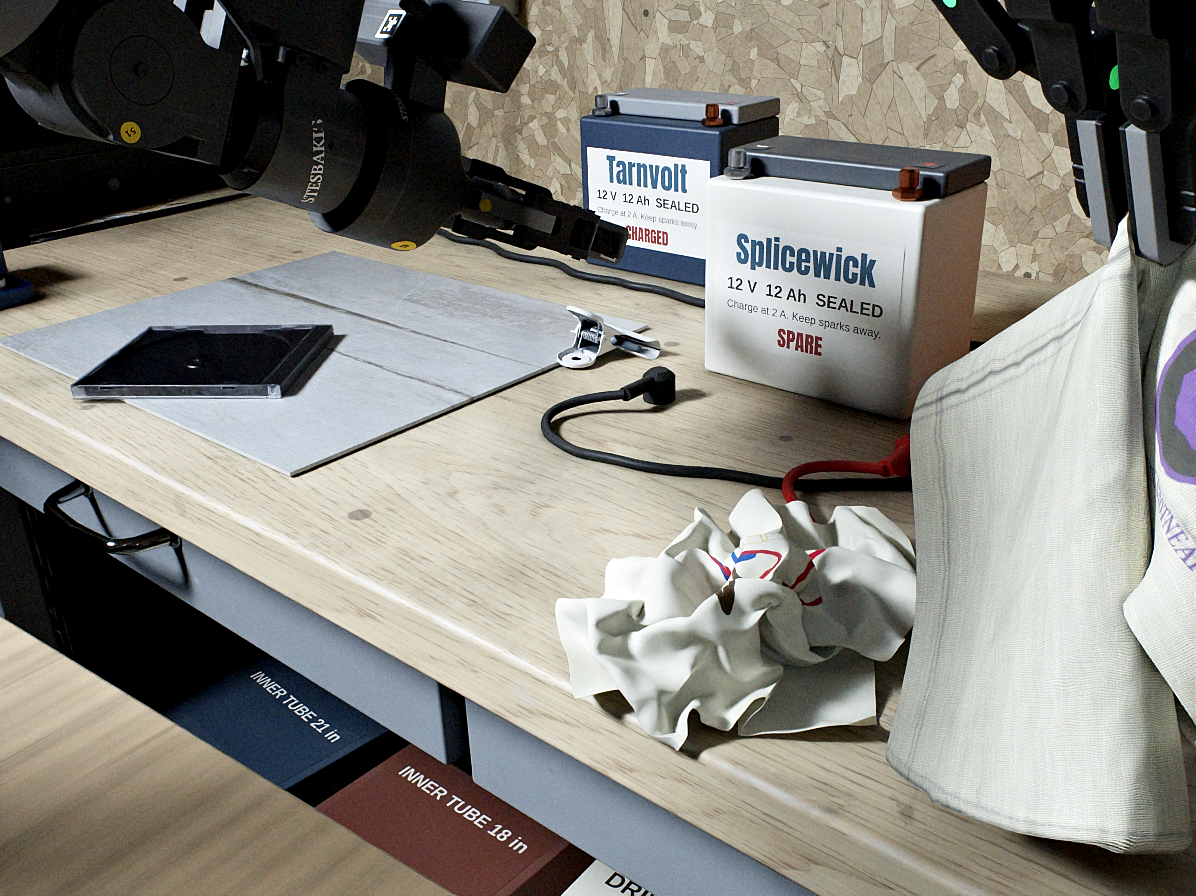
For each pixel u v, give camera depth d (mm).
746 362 738
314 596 565
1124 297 260
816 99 1019
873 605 448
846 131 1010
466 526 574
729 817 411
